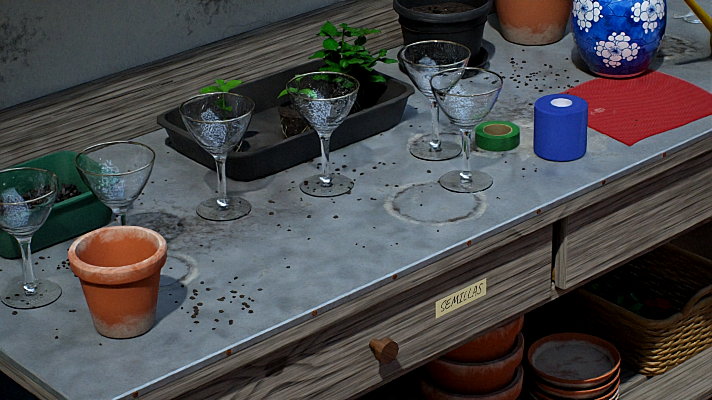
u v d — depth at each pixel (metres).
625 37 2.494
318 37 2.584
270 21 2.582
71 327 1.938
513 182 2.249
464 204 2.194
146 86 2.394
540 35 2.680
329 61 2.425
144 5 2.415
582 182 2.244
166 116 2.359
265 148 2.247
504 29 2.705
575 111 2.274
